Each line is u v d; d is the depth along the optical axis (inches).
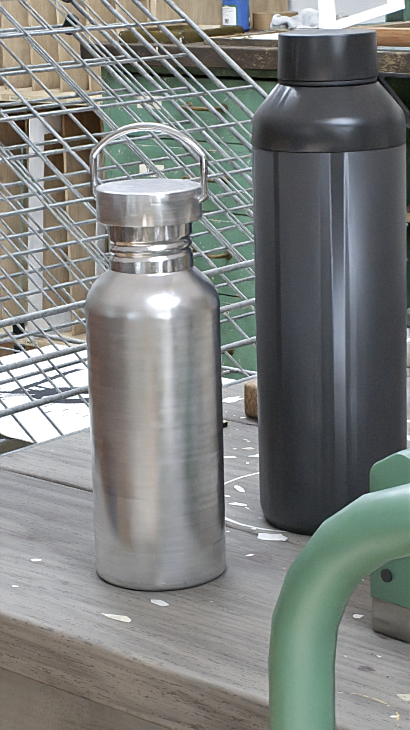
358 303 39.80
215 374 37.79
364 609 36.83
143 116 157.68
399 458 34.12
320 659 25.94
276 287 40.21
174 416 37.22
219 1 173.73
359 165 39.08
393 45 140.80
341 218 39.27
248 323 154.35
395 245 40.12
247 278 65.83
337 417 40.35
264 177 39.90
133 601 37.65
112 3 181.00
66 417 66.83
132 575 38.13
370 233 39.54
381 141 39.23
